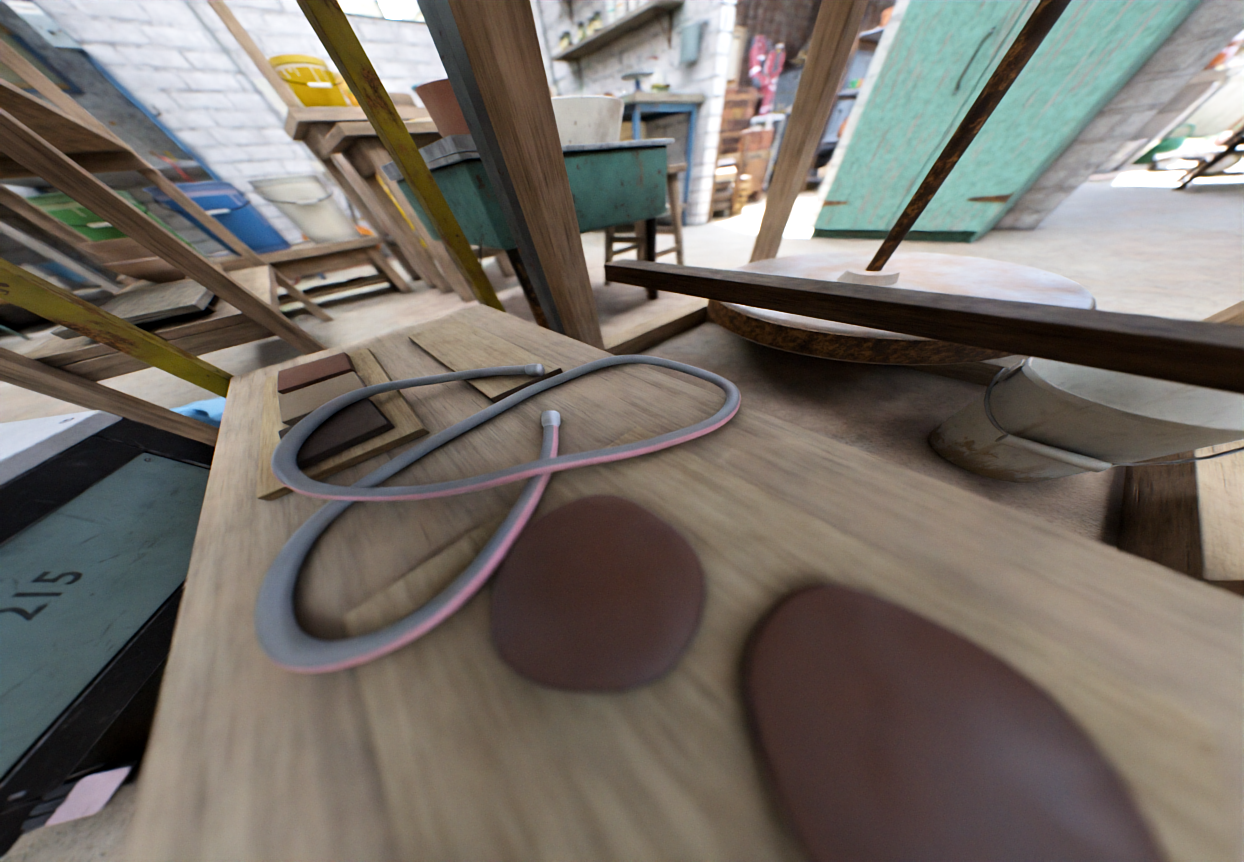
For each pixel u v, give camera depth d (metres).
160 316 0.534
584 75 2.268
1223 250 1.006
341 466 0.299
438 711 0.145
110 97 1.669
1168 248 1.069
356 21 1.986
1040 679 0.134
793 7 3.736
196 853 0.127
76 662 0.264
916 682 0.126
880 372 0.661
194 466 0.367
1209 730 0.118
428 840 0.116
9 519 0.250
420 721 0.143
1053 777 0.105
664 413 0.325
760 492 0.222
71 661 0.262
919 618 0.145
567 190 0.445
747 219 2.523
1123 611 0.158
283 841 0.127
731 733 0.130
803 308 0.373
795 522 0.202
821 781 0.109
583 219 0.768
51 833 0.259
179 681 0.175
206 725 0.159
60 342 0.543
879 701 0.123
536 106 0.360
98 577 0.285
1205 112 4.210
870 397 0.599
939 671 0.128
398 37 2.123
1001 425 0.381
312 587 0.212
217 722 0.159
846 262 0.741
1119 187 2.028
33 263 1.848
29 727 0.239
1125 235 1.229
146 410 0.566
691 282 0.461
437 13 0.360
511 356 0.444
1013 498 0.408
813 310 0.367
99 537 0.291
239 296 0.544
